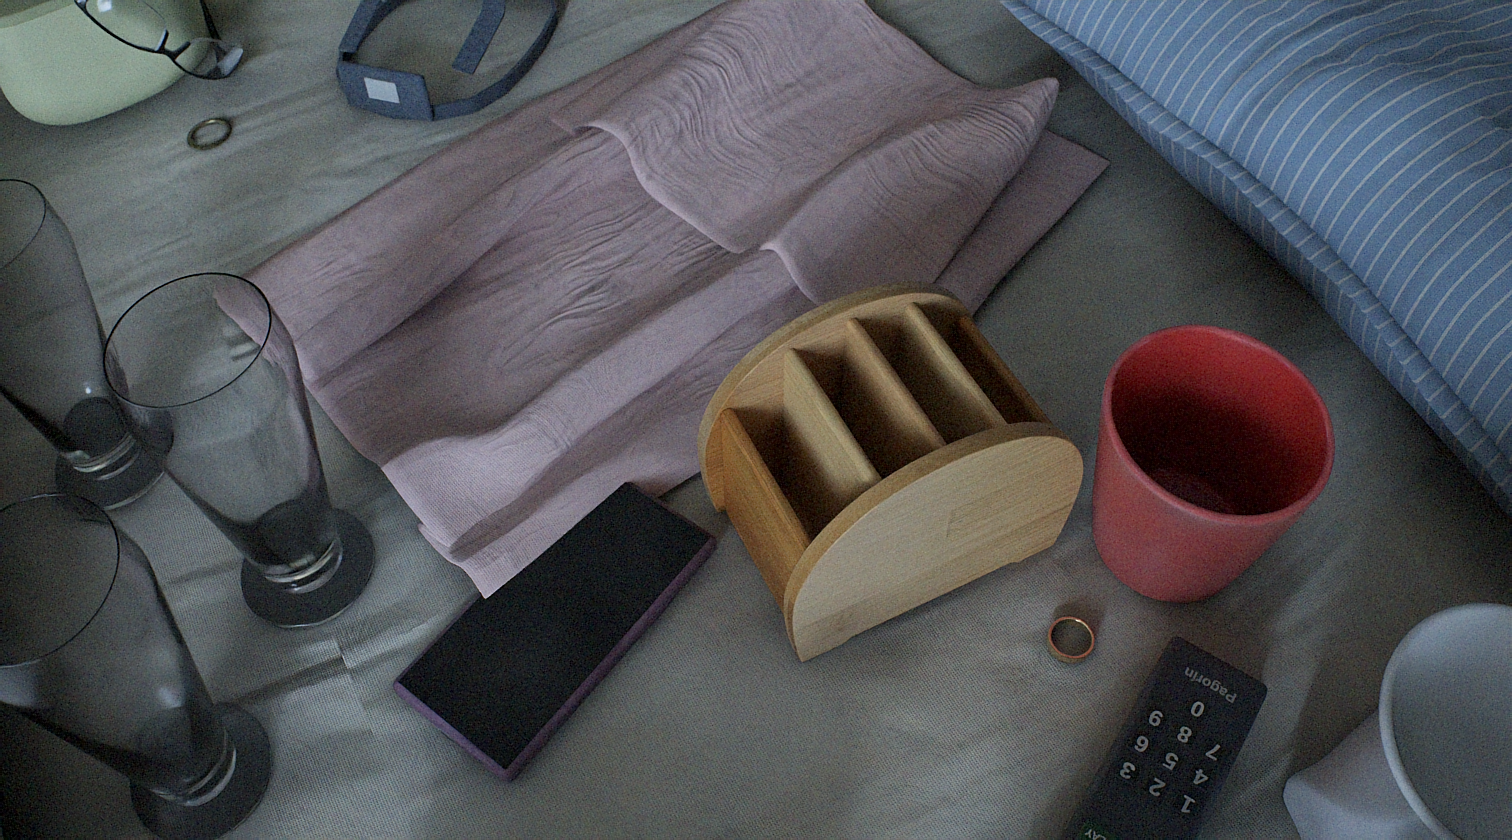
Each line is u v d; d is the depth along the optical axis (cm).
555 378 65.6
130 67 80.0
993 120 73.6
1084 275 71.4
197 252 74.2
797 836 51.4
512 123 80.6
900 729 54.4
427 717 53.7
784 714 54.8
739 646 57.0
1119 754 50.9
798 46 82.8
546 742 53.4
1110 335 68.7
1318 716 54.0
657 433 62.9
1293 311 70.0
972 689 55.5
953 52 85.7
